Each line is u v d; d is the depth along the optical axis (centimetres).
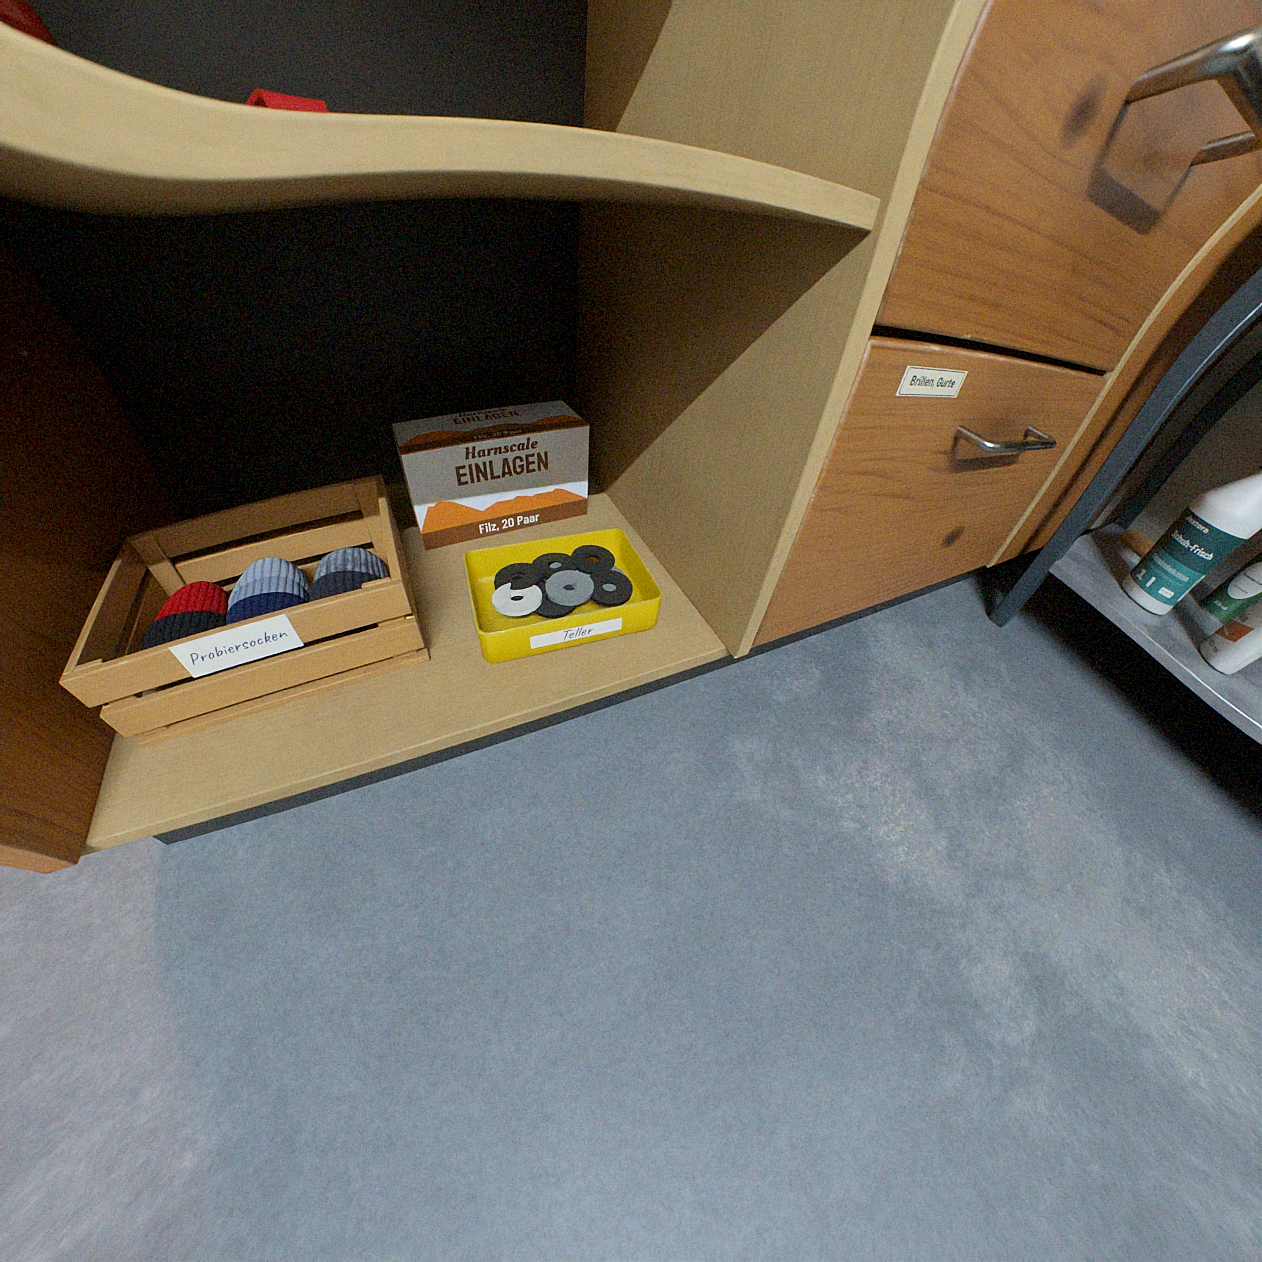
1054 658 71.8
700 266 37.3
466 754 51.1
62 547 33.1
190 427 50.6
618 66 36.8
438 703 42.9
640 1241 24.2
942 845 47.7
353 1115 27.4
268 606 40.9
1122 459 51.6
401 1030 32.3
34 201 27.4
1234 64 19.3
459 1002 34.5
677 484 51.7
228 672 35.6
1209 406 60.8
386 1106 28.2
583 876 43.2
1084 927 40.7
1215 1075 31.9
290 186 14.3
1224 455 62.4
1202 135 25.8
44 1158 24.2
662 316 44.9
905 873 45.3
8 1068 26.5
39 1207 23.2
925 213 22.2
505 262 55.5
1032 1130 28.9
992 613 76.6
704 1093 31.3
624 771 51.6
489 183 20.1
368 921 37.9
